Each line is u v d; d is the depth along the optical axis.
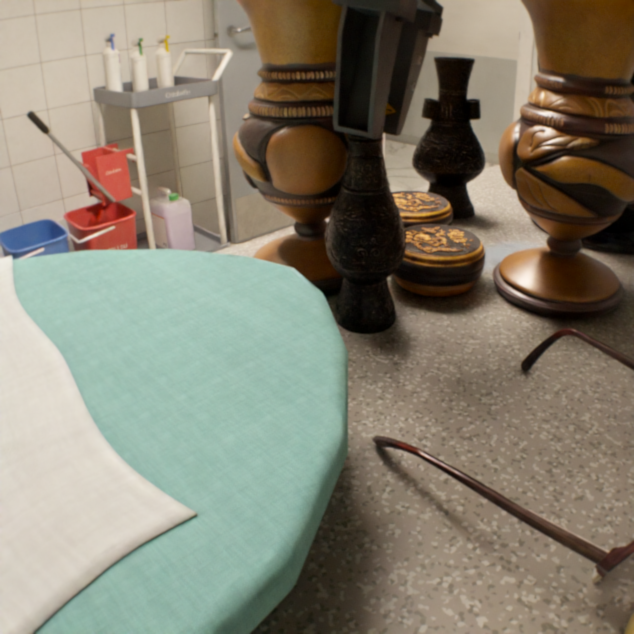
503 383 0.357
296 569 0.160
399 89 0.369
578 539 0.213
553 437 0.312
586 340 0.334
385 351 0.390
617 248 0.532
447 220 0.539
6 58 2.015
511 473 0.289
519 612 0.218
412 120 4.803
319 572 0.237
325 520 0.263
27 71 2.096
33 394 0.213
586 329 0.414
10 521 0.158
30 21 2.022
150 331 0.259
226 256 0.332
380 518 0.264
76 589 0.139
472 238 0.469
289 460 0.188
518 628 0.211
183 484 0.177
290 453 0.191
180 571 0.148
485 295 0.460
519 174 0.397
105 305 0.281
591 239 0.540
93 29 2.221
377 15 0.313
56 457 0.184
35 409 0.205
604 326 0.418
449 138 0.573
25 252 1.961
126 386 0.222
